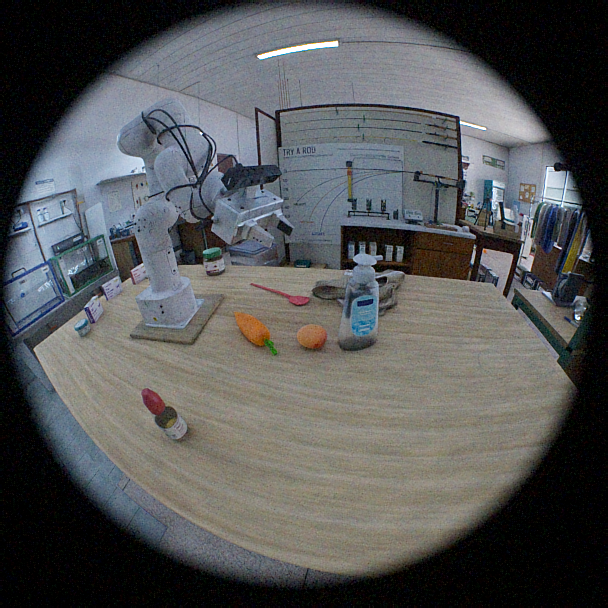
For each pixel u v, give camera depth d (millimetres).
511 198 4608
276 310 519
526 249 3121
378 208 2017
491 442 167
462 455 170
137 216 349
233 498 162
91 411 228
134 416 246
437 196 1706
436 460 178
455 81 1836
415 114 1385
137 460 180
